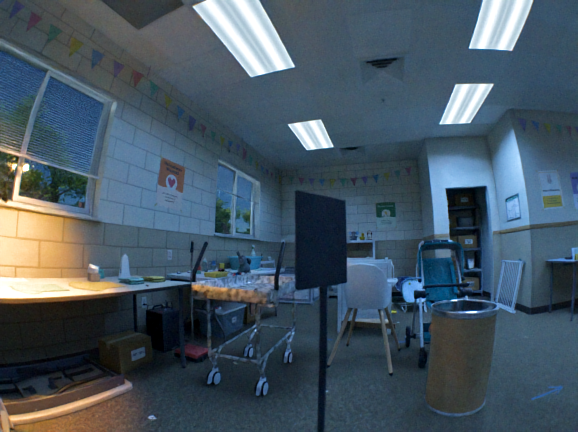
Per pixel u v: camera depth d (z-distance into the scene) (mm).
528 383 1098
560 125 2577
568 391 739
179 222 2974
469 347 1120
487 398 1131
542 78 2089
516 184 3027
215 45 2249
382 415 1230
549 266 2501
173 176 2897
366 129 4131
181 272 2722
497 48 1902
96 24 1656
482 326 1119
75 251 1696
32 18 1001
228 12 1841
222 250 3831
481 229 4504
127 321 2114
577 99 2146
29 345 1145
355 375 1813
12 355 969
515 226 3112
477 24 1684
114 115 2082
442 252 3952
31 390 830
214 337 2729
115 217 2115
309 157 5517
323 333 732
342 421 1214
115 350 1582
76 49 1533
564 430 431
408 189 5404
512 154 3056
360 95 3153
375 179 5622
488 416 946
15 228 1206
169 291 2716
